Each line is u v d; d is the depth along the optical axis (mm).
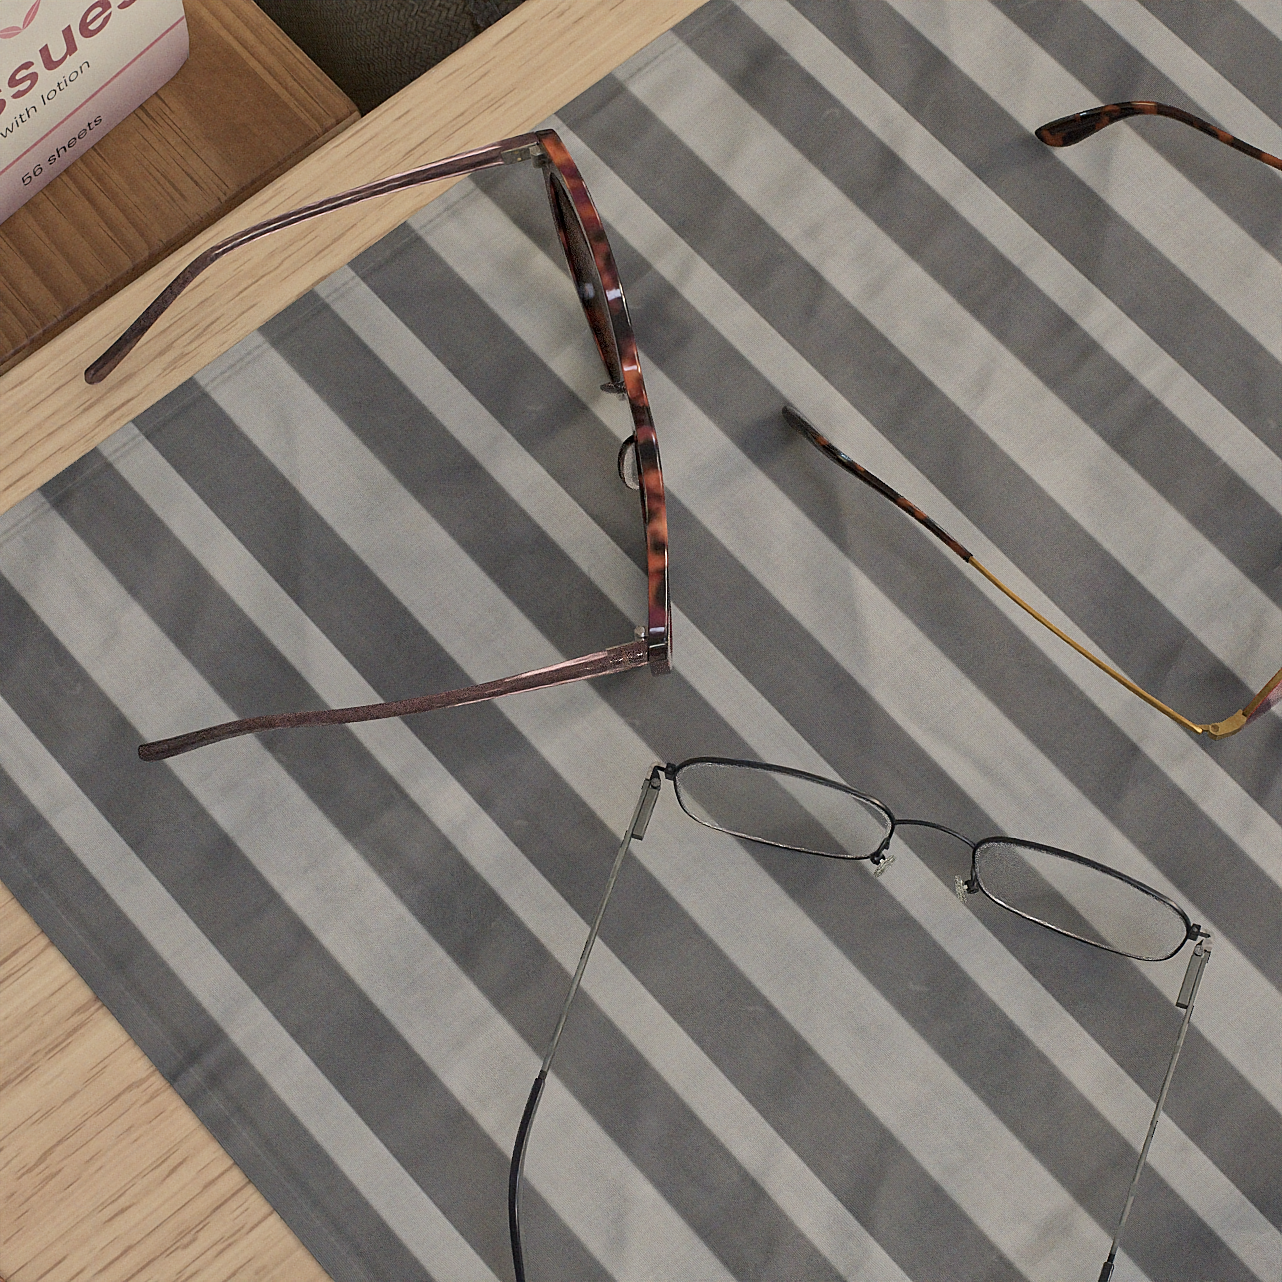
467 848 787
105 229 1038
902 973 770
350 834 789
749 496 823
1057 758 792
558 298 848
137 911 782
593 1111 759
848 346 840
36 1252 750
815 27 881
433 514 824
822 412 832
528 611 812
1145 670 800
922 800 788
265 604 815
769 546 817
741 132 868
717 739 796
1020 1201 747
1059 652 803
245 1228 751
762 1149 754
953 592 811
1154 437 827
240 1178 755
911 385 835
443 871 784
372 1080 763
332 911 781
